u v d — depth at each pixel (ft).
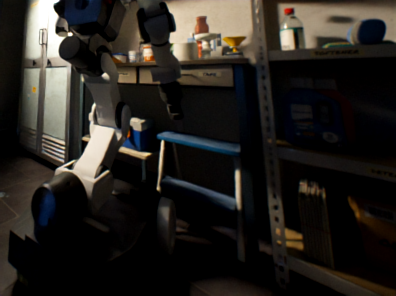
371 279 2.139
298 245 2.566
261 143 3.593
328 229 2.283
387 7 2.855
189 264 2.726
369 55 2.161
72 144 5.083
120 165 5.425
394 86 2.748
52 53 5.902
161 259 2.785
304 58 2.484
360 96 2.928
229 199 3.011
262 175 3.539
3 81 8.276
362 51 2.195
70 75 5.232
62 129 5.250
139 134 3.977
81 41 2.740
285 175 3.351
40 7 6.620
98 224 2.608
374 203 2.327
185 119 4.483
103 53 3.110
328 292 2.422
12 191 4.315
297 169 3.267
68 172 2.660
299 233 2.782
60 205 2.177
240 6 4.024
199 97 4.342
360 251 2.414
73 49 2.716
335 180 2.998
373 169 2.068
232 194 3.789
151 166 4.883
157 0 2.667
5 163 5.720
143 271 2.597
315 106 2.594
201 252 2.931
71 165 3.142
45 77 5.993
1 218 3.470
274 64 3.527
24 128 6.478
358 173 2.127
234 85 3.043
